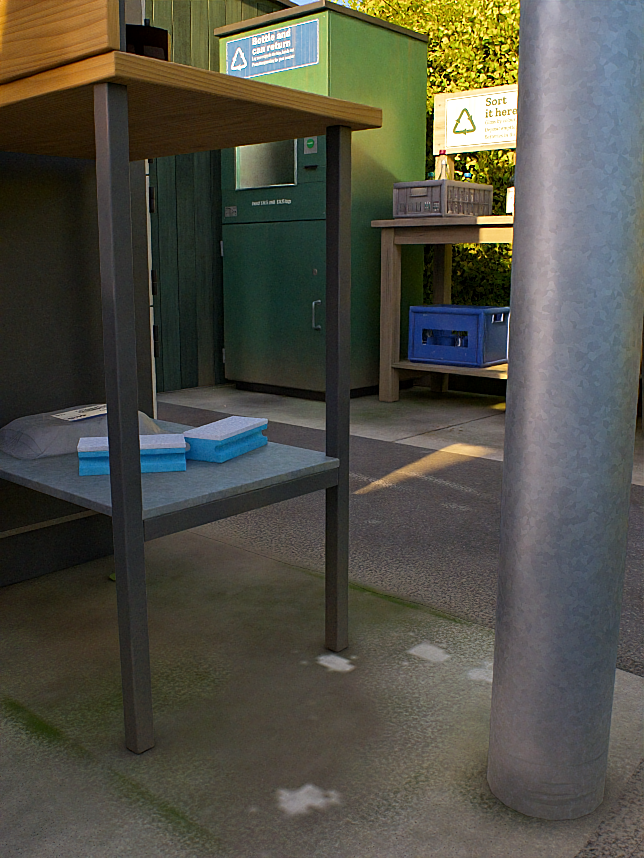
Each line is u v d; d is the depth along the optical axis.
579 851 0.940
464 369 3.787
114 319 1.017
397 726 1.209
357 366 4.128
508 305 4.813
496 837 0.967
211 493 1.172
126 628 1.101
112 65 0.935
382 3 4.814
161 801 1.033
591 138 0.844
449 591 1.714
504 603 0.998
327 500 1.404
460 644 1.473
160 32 1.016
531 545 0.950
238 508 1.216
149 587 1.730
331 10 3.664
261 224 4.102
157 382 4.289
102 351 1.808
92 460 1.265
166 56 1.029
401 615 1.597
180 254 4.290
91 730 1.192
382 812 1.014
